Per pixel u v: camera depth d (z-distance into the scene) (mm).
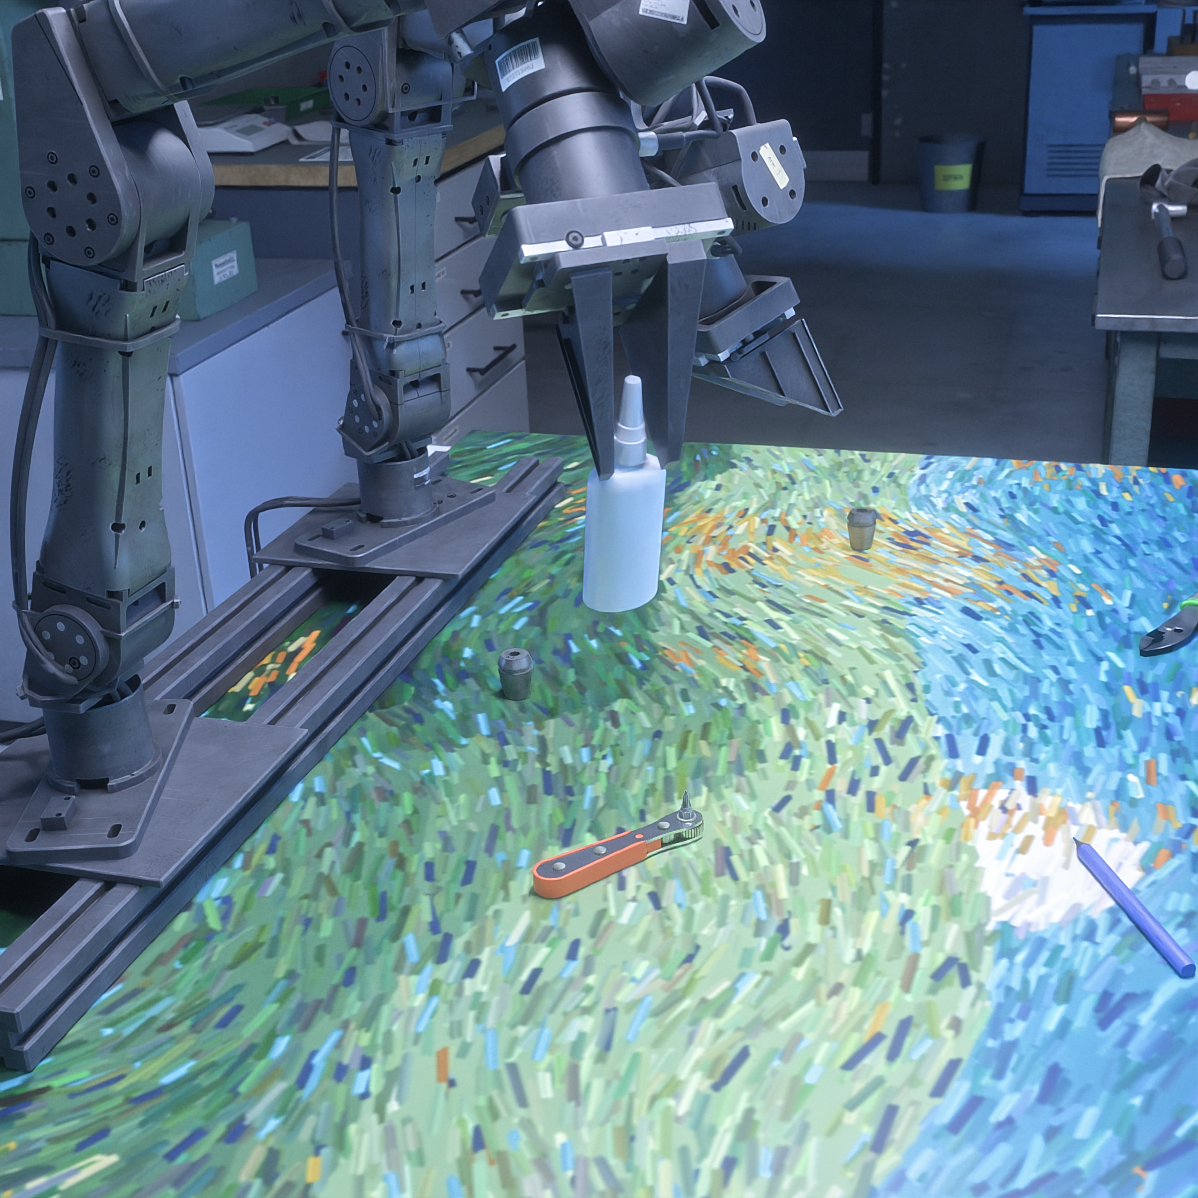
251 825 1088
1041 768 1124
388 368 1356
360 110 1258
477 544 1414
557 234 732
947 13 6900
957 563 1451
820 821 1075
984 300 5333
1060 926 960
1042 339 4887
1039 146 6337
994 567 1439
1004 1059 857
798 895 1000
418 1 767
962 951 942
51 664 984
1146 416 2078
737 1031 887
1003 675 1252
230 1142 826
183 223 909
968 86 6990
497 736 1199
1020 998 902
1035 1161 790
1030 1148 798
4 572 2680
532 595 1428
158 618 1016
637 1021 898
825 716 1205
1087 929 956
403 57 1249
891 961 937
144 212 864
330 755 1184
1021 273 5644
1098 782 1104
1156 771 1114
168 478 2523
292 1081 866
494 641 1346
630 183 756
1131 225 2468
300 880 1039
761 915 983
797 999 909
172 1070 878
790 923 974
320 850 1069
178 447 2497
